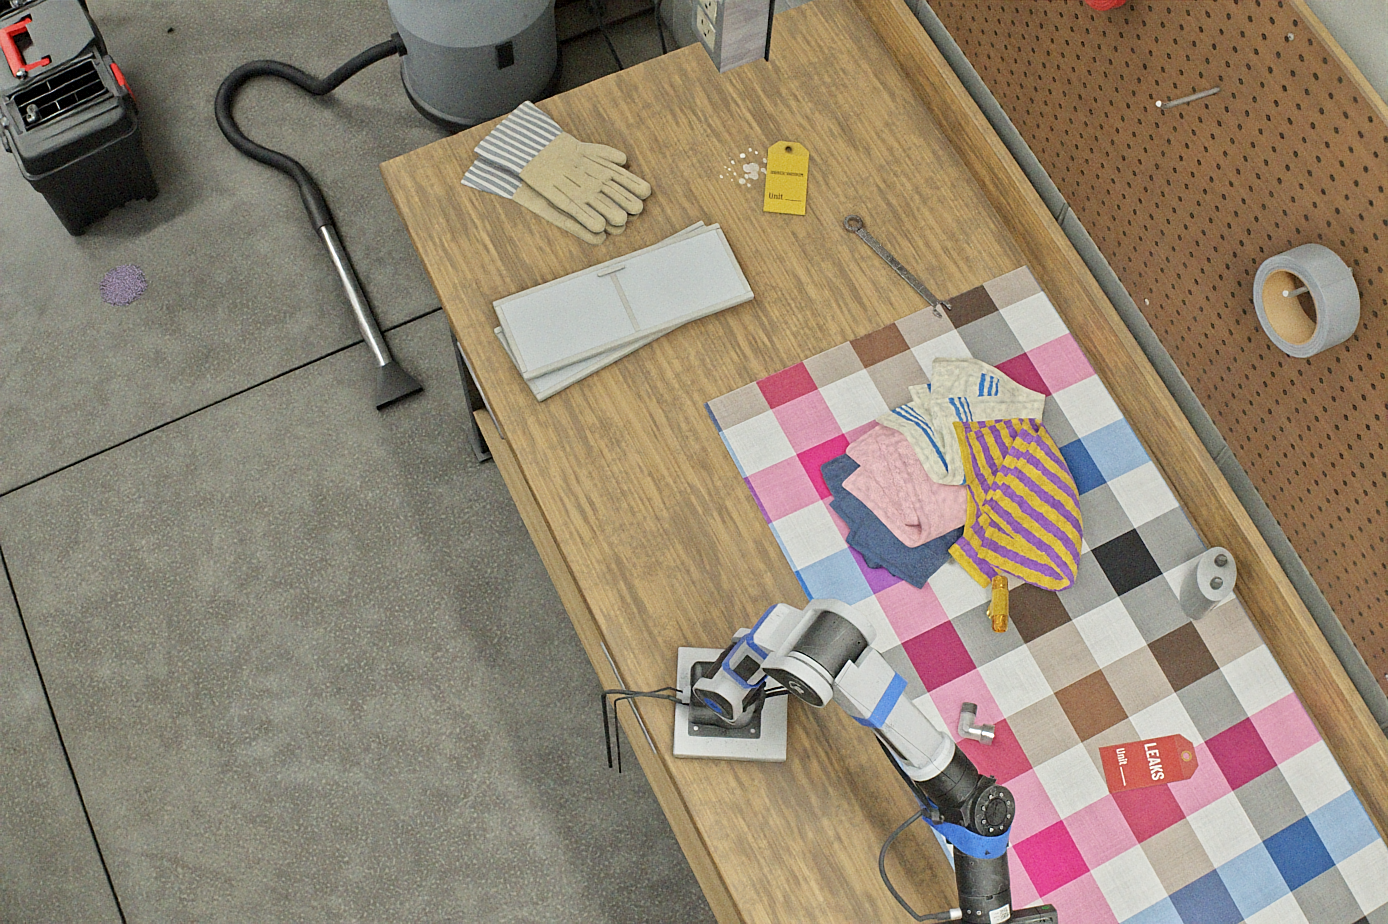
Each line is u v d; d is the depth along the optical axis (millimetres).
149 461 3068
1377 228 1507
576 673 2914
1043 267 2207
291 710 2872
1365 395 1637
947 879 1888
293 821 2788
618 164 2275
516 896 2745
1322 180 1560
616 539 2060
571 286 2183
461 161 2294
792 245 2246
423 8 3046
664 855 2780
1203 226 1807
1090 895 1879
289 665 2907
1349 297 1545
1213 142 1716
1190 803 1927
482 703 2887
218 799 2800
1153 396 2057
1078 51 1905
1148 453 2125
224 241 3277
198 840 2768
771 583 2039
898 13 2300
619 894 2750
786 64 2377
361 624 2943
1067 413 2145
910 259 2241
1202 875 1890
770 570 2046
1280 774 1943
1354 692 1887
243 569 2981
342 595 2965
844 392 2150
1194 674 1996
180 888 2732
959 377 2129
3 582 2958
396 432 3104
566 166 2263
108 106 3046
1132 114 1850
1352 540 1768
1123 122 1877
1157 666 2000
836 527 2070
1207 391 1950
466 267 2221
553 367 2134
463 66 3141
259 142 3381
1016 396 2134
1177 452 2056
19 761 2816
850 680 1546
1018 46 2039
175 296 3221
